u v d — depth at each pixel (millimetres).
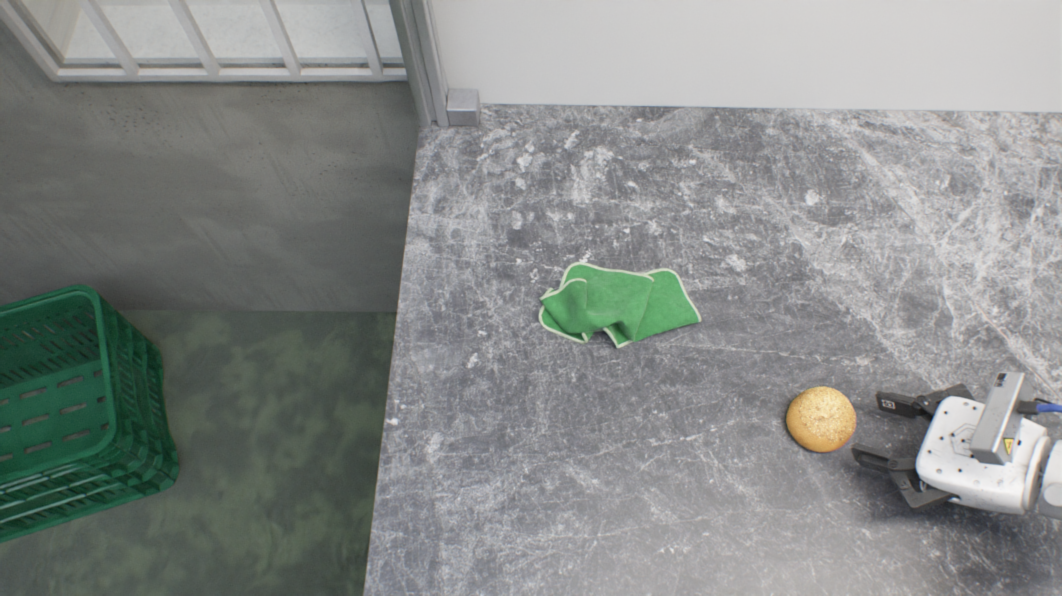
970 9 1043
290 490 1884
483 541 982
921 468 903
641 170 1184
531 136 1211
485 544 980
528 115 1226
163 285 1952
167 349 2029
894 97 1192
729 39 1103
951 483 886
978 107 1204
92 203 1643
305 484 1888
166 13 1326
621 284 1093
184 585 1805
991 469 875
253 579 1807
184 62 1285
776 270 1116
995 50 1104
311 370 1999
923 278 1106
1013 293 1095
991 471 874
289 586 1800
